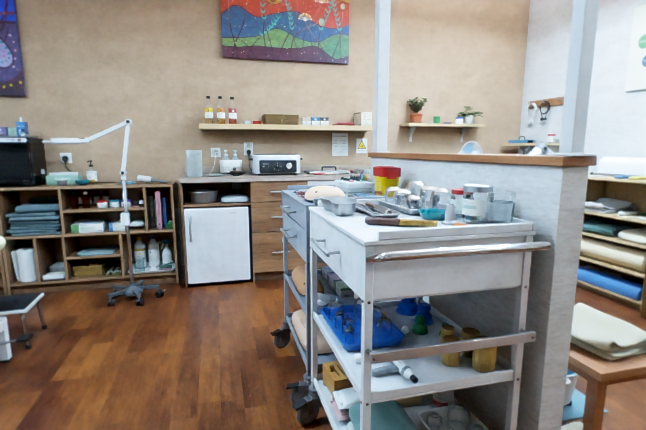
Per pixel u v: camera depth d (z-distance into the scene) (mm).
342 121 3770
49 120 3183
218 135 3516
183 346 2245
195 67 3384
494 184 1252
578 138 999
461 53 3958
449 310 1532
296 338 1938
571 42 987
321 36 3567
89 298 2970
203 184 3550
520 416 1186
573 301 1079
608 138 3309
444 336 1202
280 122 3435
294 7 3472
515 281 1069
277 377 1939
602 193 3336
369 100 3803
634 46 3046
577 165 999
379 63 2108
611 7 3236
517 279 1070
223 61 3431
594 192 3314
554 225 1036
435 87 3947
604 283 2985
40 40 3084
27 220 2962
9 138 2867
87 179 3217
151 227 3277
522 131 4229
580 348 1303
